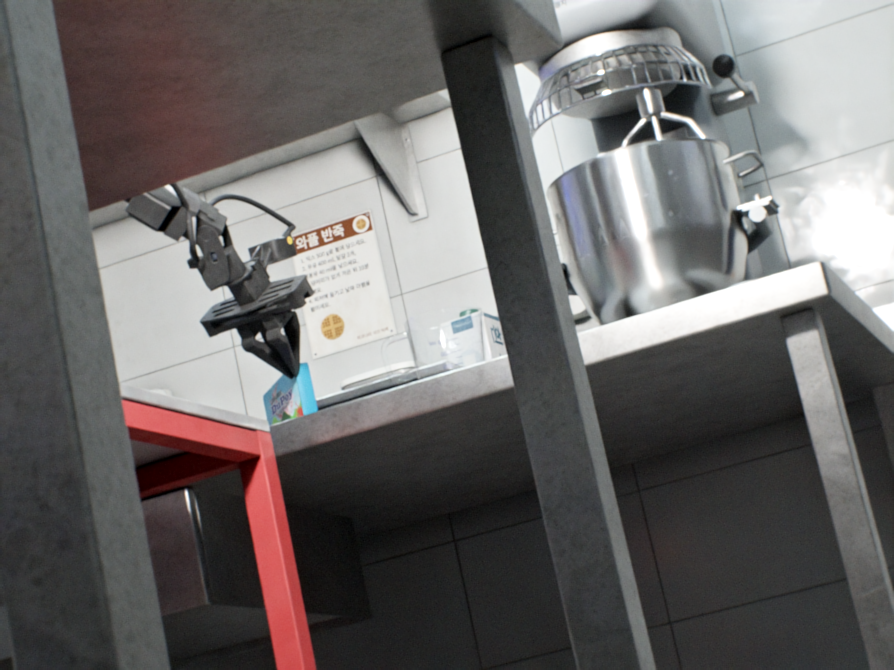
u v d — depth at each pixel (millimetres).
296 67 1383
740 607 3039
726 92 2978
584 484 1327
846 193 3078
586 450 1331
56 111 779
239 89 1399
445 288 3283
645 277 2657
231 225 3437
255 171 3424
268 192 3422
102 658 707
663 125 2951
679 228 2651
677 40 2795
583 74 2752
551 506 1333
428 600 3213
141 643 726
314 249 3373
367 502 2969
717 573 3059
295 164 3412
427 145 3333
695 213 2662
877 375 2853
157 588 2586
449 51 1409
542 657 3134
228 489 2675
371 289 3326
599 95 2692
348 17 1323
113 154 1465
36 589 720
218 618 2769
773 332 2458
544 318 1354
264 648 3299
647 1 2699
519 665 3145
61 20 1239
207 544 2603
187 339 3434
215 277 2521
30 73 768
